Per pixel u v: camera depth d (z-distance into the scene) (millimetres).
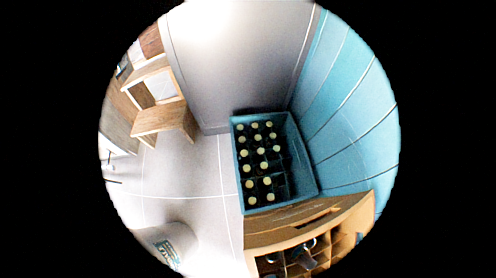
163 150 681
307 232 128
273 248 117
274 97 539
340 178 321
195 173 634
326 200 293
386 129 143
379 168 166
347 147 290
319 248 194
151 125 504
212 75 378
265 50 322
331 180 368
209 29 227
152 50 1328
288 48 318
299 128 582
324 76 333
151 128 495
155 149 679
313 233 126
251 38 278
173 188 579
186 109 575
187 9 142
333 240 199
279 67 390
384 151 152
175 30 192
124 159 607
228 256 425
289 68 397
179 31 200
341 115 300
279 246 119
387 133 141
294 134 526
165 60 420
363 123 219
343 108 286
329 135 371
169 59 269
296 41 291
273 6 178
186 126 606
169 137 729
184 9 138
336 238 201
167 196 551
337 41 210
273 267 172
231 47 297
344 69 237
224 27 232
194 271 329
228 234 492
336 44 221
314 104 430
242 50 313
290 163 611
